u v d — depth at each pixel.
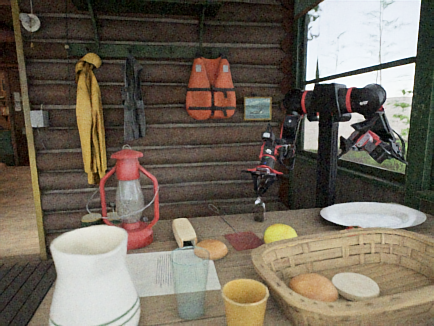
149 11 2.197
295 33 2.425
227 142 2.546
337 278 0.661
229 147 2.561
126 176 0.859
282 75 2.519
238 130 2.527
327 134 1.243
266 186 1.093
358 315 0.482
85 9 2.138
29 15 2.059
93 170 2.200
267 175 1.092
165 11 2.201
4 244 2.708
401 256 0.753
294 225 1.039
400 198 1.438
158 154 2.436
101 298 0.437
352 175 1.741
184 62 2.395
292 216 1.131
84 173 2.371
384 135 1.128
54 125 2.278
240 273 0.731
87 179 2.360
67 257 0.420
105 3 2.030
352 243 0.764
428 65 1.259
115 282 0.455
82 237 0.514
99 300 0.436
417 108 1.322
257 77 2.489
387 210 1.130
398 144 1.142
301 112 1.350
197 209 2.575
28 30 2.078
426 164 1.302
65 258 0.422
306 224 1.047
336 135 1.268
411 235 0.738
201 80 2.272
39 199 2.310
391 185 1.451
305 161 2.293
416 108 1.327
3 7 7.408
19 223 3.239
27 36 2.153
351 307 0.466
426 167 1.304
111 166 2.411
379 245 0.771
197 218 1.125
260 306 0.467
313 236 0.738
